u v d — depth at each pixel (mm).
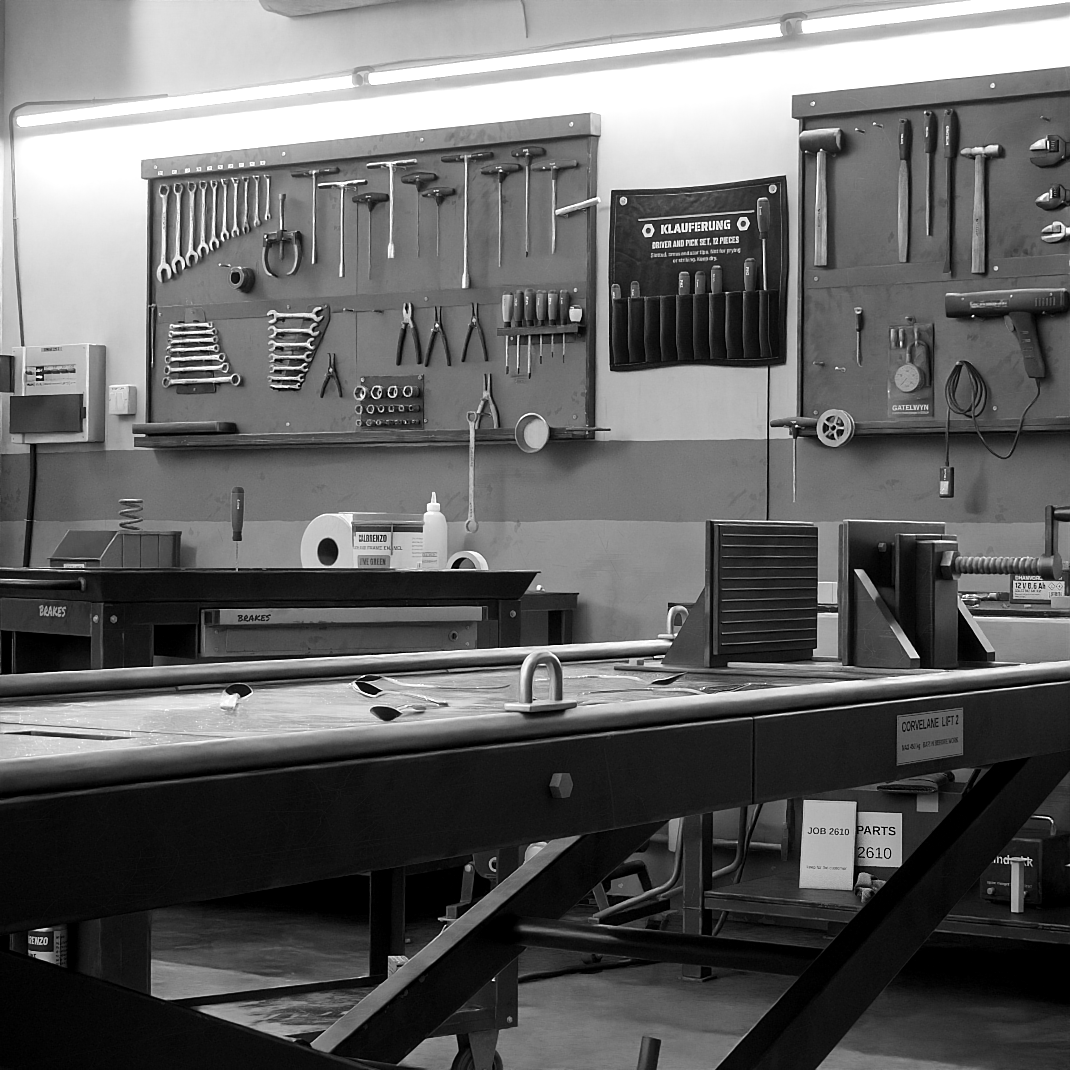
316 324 7135
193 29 7442
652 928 5990
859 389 6202
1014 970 5683
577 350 6660
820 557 6283
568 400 6675
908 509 6151
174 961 5716
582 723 1837
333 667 2610
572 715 1827
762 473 6375
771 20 6369
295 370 7161
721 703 2014
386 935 4616
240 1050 1587
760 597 2914
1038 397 5942
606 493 6633
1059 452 5936
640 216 6571
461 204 6872
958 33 6085
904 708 2296
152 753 1449
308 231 7167
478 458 6862
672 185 6527
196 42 7435
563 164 6666
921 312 6111
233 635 3957
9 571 4028
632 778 1889
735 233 6415
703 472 6471
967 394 6043
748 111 6404
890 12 6118
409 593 4163
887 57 6190
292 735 1562
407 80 7004
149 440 7398
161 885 1446
